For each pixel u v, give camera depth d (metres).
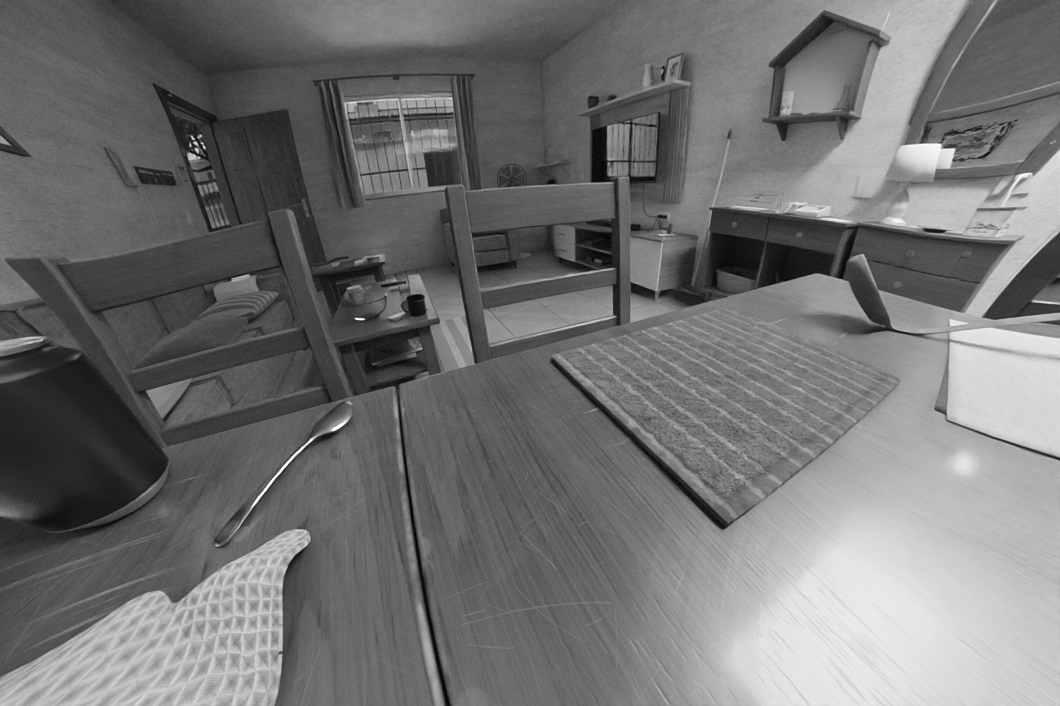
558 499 0.174
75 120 1.223
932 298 1.034
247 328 1.455
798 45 1.299
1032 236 0.893
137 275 0.371
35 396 0.120
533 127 4.025
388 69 3.070
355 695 0.094
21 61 1.118
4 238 0.929
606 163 2.964
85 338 0.356
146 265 0.374
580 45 2.919
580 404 0.250
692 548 0.142
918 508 0.136
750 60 1.596
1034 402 0.193
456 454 0.209
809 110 1.413
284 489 0.184
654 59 2.215
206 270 0.416
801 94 1.418
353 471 0.198
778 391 0.236
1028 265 0.438
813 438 0.188
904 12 1.002
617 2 2.254
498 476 0.191
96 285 0.351
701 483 0.169
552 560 0.143
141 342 1.062
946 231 1.031
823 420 0.201
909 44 1.012
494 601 0.128
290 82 2.727
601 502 0.170
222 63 2.268
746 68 1.637
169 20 1.694
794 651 0.096
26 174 1.023
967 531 0.122
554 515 0.165
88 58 1.351
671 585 0.128
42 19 1.232
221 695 0.086
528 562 0.143
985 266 0.878
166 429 0.449
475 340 0.634
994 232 0.854
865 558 0.121
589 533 0.155
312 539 0.154
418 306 1.351
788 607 0.111
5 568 0.133
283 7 1.775
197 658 0.092
